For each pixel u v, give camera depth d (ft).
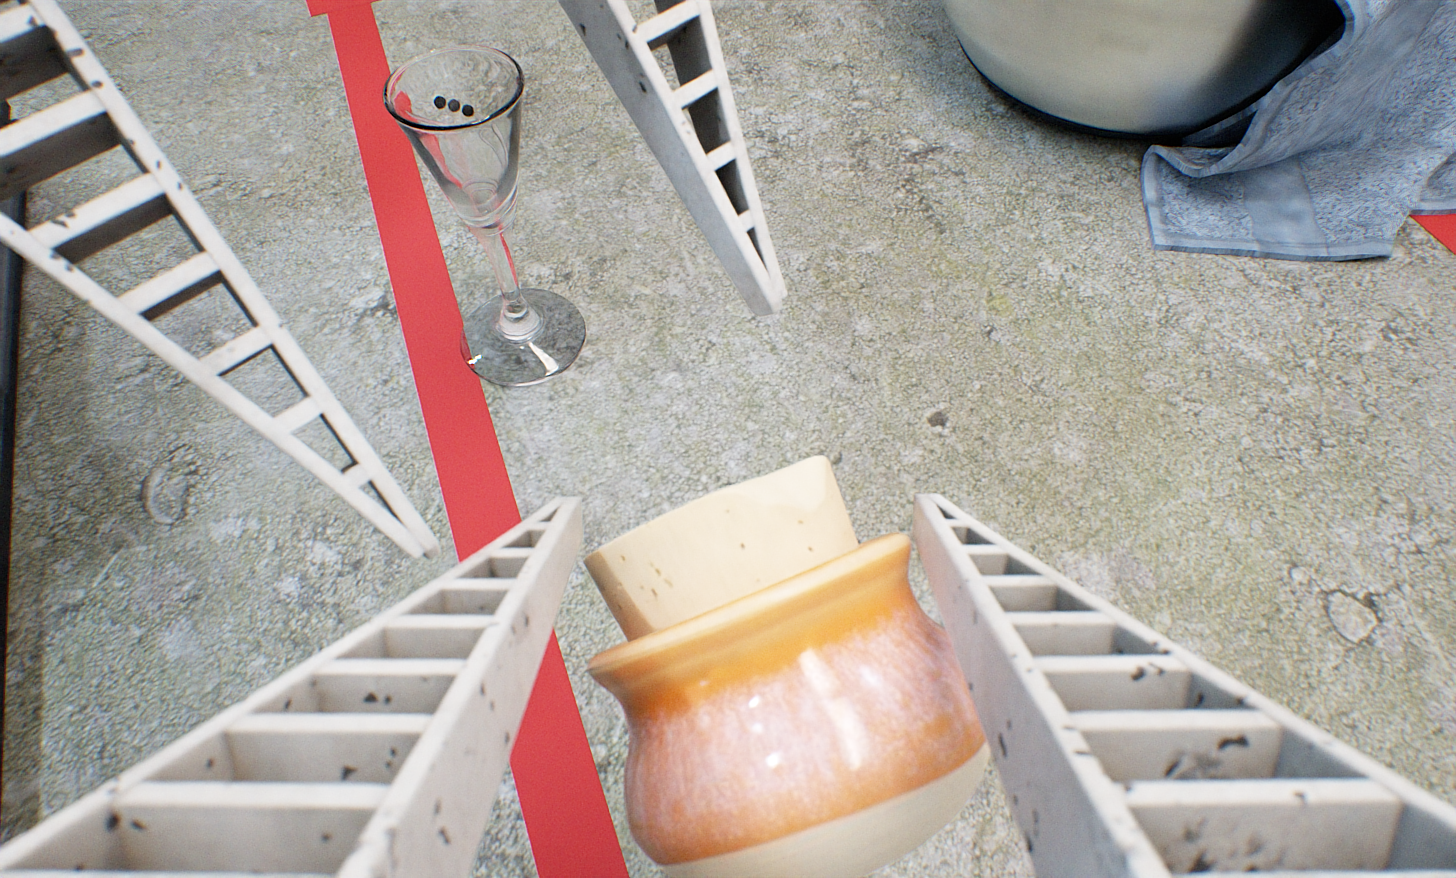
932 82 1.853
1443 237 1.598
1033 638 0.368
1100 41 1.458
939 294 1.528
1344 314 1.499
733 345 1.469
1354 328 1.482
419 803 0.266
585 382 1.429
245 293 0.419
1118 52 1.461
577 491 1.319
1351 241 1.556
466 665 0.337
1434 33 1.594
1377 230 1.551
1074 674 0.330
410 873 0.257
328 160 1.731
